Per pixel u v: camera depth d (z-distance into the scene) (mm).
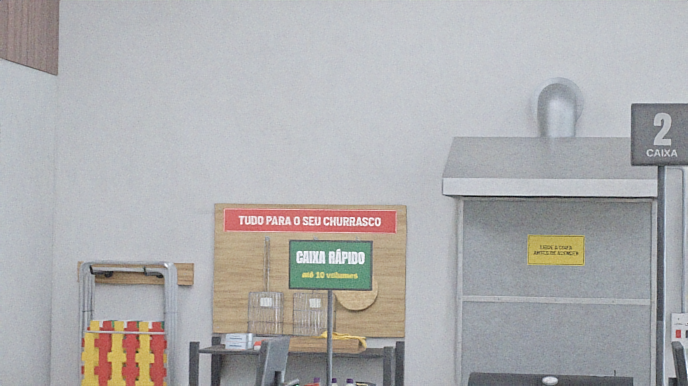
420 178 8447
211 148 8650
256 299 8537
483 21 8418
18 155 8263
